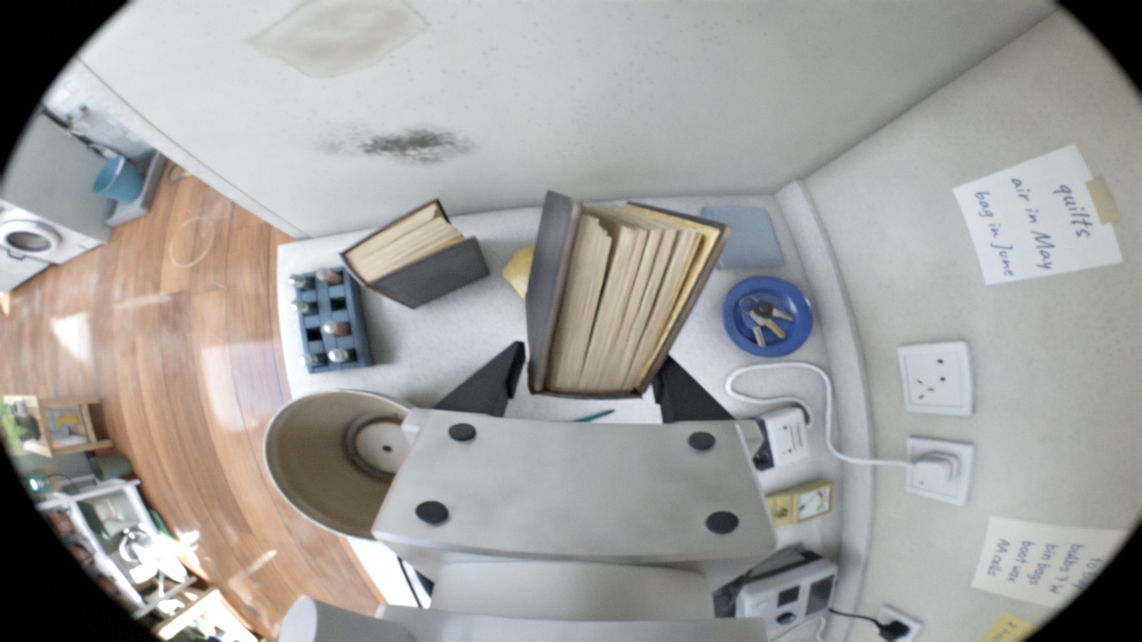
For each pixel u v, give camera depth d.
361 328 0.355
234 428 1.019
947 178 0.237
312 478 0.279
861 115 0.261
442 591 0.052
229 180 0.216
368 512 0.282
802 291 0.447
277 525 0.962
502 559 0.056
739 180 0.413
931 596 0.214
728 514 0.064
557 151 0.303
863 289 0.376
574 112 0.246
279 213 0.299
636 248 0.129
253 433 1.031
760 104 0.249
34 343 0.751
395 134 0.230
